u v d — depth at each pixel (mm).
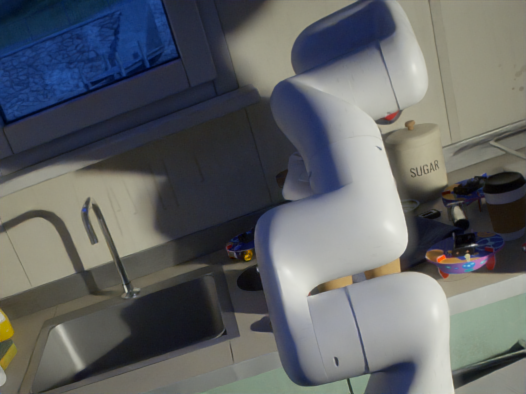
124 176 1629
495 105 1558
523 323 1167
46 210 1666
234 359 1190
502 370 1036
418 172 1475
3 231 1689
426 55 1511
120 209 1664
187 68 1497
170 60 1523
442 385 718
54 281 1733
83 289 1741
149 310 1617
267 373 1210
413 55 769
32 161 1607
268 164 1617
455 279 1165
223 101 1464
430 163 1465
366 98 795
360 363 706
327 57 879
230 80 1528
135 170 1623
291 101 776
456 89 1543
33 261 1723
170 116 1527
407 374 708
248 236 1563
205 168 1621
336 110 742
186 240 1683
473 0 1463
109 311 1621
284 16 1477
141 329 1636
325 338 700
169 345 1649
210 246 1690
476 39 1497
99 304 1653
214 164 1617
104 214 1670
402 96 789
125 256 1709
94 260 1722
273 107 814
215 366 1192
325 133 742
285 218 735
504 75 1530
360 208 712
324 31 876
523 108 1561
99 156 1514
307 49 887
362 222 710
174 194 1648
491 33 1492
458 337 1178
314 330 703
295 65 906
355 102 799
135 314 1622
